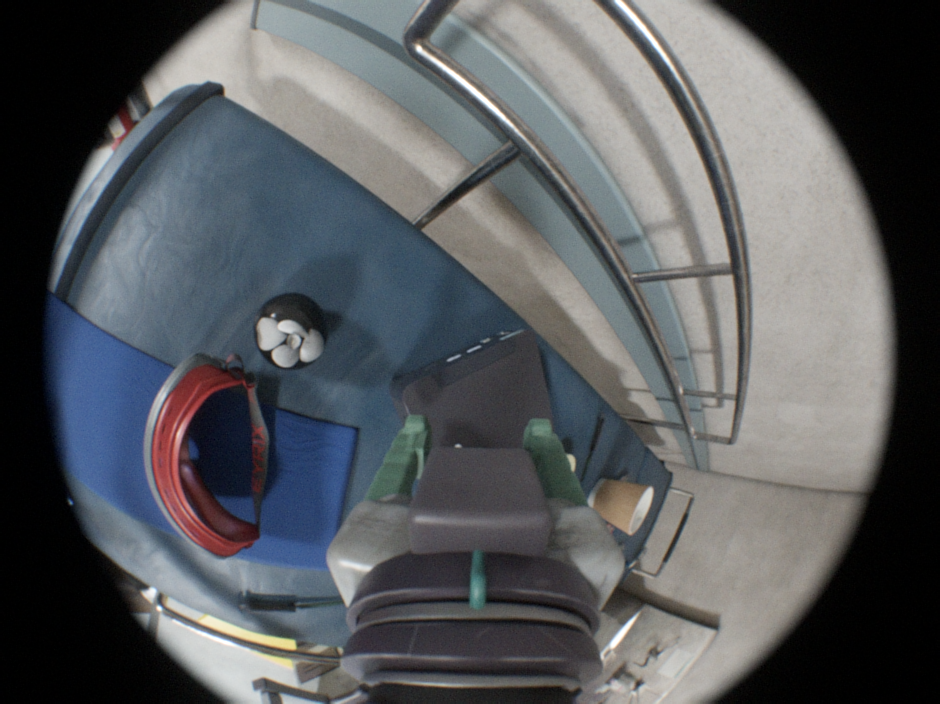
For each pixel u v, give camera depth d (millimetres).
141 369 113
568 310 571
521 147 175
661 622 777
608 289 412
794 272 166
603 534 63
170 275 128
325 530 208
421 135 307
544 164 182
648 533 854
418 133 305
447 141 284
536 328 727
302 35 130
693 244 261
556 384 387
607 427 487
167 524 108
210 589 120
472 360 250
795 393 303
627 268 247
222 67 154
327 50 162
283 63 186
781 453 520
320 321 179
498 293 651
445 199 274
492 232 457
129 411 101
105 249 70
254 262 175
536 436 169
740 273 153
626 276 252
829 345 168
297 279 199
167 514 79
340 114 295
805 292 167
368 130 321
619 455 537
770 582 431
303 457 202
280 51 161
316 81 230
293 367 172
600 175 240
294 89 244
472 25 134
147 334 117
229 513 148
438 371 231
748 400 446
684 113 85
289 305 162
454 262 291
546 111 198
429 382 227
